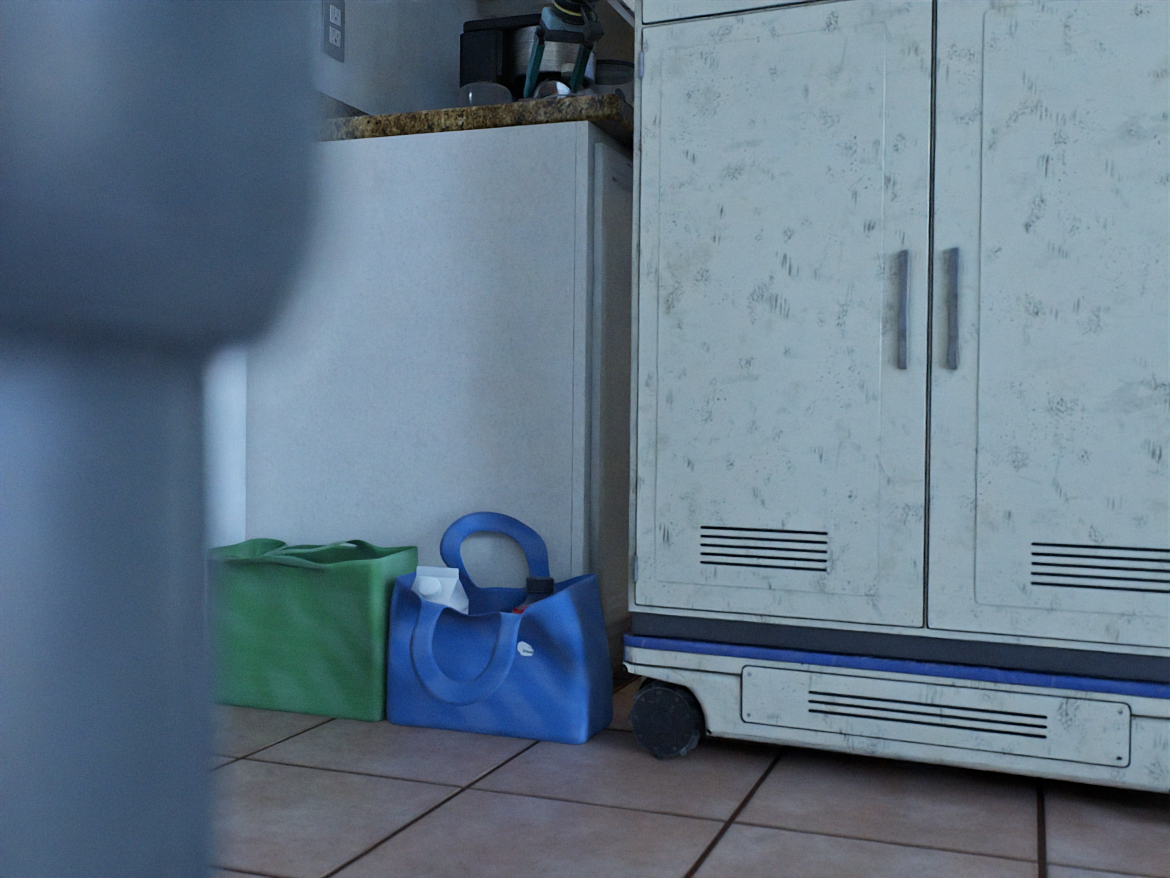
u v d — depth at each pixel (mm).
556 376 1773
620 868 1179
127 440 70
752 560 1481
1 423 63
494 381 1808
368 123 1880
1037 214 1340
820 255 1443
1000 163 1356
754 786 1455
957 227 1378
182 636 76
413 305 1855
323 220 76
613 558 1855
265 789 1416
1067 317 1328
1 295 58
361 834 1267
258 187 67
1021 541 1350
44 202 57
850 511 1430
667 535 1528
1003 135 1355
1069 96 1325
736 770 1514
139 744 71
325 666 1768
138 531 71
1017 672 1354
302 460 1928
